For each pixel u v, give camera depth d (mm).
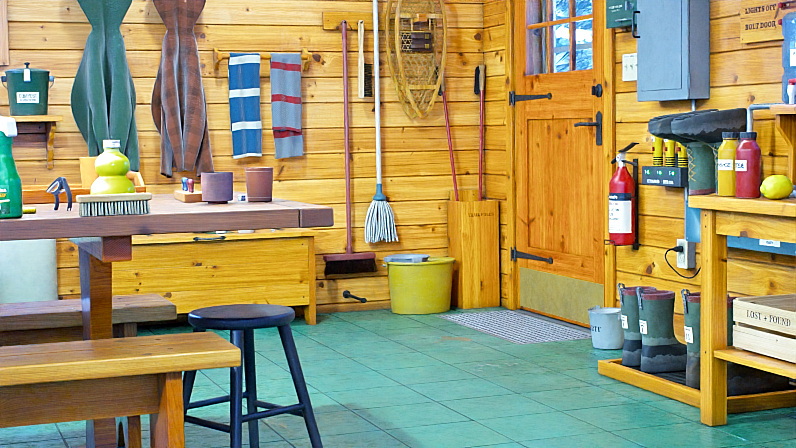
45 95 5783
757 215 3738
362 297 6671
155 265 5902
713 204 3864
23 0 5970
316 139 6527
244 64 6267
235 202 3306
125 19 6144
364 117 6613
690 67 4877
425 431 3979
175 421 2881
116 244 2931
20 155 6009
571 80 5934
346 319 6359
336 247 6602
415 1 6563
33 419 2873
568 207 6033
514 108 6508
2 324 3486
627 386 4613
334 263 6521
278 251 6110
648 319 4624
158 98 6202
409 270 6462
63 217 2817
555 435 3900
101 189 3009
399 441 3858
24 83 5713
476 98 6834
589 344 5514
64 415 2897
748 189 3780
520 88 6434
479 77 6803
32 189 3673
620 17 5362
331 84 6537
